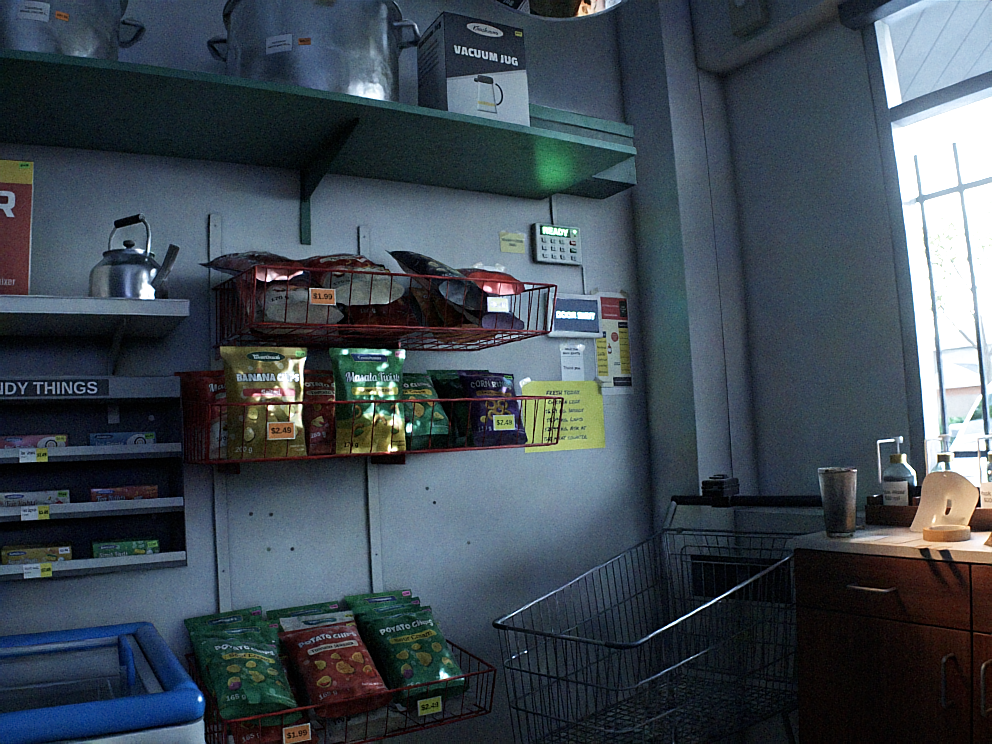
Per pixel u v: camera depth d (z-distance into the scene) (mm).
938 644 1466
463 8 2361
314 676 1587
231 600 1862
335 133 1813
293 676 1799
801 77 2335
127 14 1843
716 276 2498
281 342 1986
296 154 1931
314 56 1647
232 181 1954
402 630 1780
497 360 2308
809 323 2341
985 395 1962
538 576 2314
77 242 1752
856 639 1633
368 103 1670
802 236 2357
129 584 1746
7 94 1444
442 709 1729
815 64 2287
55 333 1669
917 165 2119
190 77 1477
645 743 2467
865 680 1608
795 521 2244
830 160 2259
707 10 2506
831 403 2275
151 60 1868
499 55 1938
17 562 1487
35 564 1478
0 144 1675
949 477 1669
